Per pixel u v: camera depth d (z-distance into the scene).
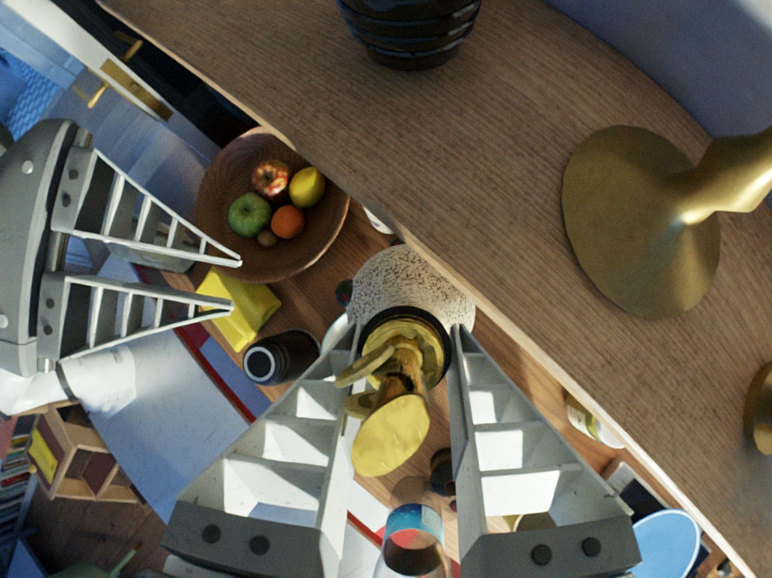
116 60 0.394
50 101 1.907
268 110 0.148
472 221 0.133
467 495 0.077
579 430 0.522
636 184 0.109
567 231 0.125
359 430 0.052
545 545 0.055
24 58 1.372
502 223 0.132
